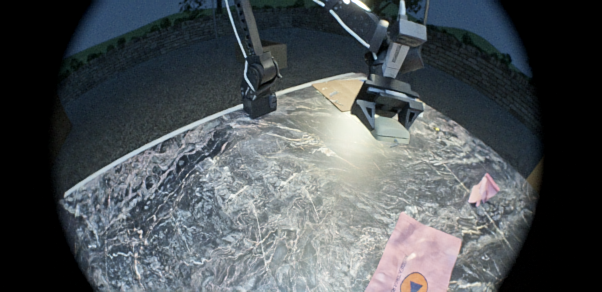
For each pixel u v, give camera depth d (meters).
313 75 3.164
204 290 0.220
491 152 0.482
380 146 0.508
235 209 0.355
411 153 0.485
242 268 0.262
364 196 0.381
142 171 0.412
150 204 0.337
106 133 1.907
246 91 0.569
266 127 0.570
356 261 0.273
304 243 0.305
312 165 0.453
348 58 4.302
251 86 0.530
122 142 1.740
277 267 0.268
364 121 0.288
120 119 2.207
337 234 0.317
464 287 0.176
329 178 0.422
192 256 0.266
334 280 0.249
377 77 0.271
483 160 0.450
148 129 1.949
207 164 0.448
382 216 0.340
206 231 0.310
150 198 0.350
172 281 0.218
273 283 0.245
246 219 0.339
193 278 0.233
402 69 0.278
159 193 0.365
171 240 0.282
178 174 0.416
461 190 0.366
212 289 0.224
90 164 1.382
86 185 0.331
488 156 0.465
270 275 0.256
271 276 0.255
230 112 0.641
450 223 0.301
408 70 0.276
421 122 0.619
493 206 0.302
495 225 0.257
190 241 0.288
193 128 0.569
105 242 0.227
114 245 0.231
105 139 1.789
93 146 1.657
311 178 0.422
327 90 0.773
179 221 0.318
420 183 0.399
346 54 4.655
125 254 0.227
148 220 0.304
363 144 0.514
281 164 0.455
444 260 0.234
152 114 2.246
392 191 0.387
